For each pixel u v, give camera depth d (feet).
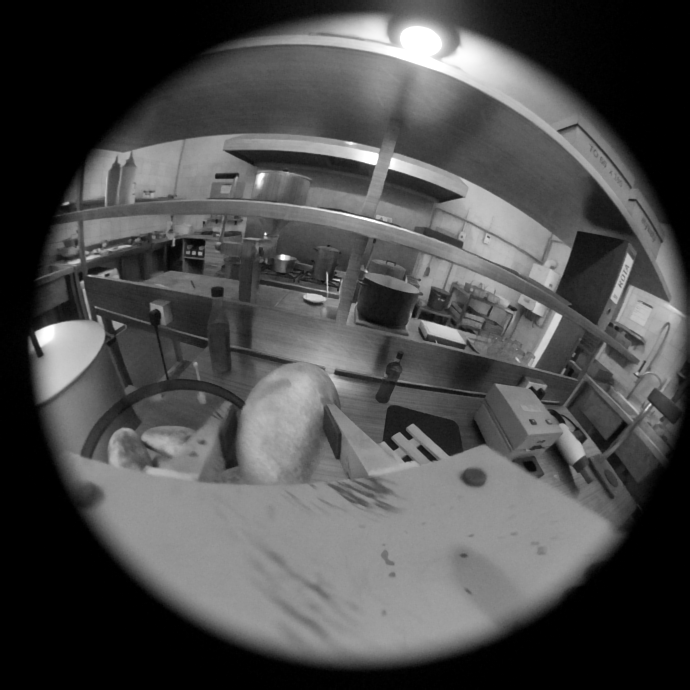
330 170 7.263
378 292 2.709
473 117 0.751
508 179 1.361
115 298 1.607
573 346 9.226
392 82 0.644
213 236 6.907
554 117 2.358
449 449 1.577
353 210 8.164
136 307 1.694
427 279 9.675
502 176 1.364
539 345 8.882
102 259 3.307
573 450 1.462
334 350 2.009
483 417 1.807
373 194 1.382
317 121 1.266
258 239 2.371
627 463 2.423
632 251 0.837
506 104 0.526
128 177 1.225
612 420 3.310
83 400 0.696
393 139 1.157
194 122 1.046
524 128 0.629
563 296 1.575
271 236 2.875
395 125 1.095
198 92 0.623
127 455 0.506
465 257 0.963
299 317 1.847
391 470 0.212
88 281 1.432
